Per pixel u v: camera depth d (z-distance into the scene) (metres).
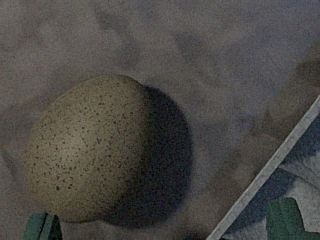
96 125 0.281
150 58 0.322
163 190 0.350
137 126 0.288
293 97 0.329
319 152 0.335
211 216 0.356
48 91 0.329
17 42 0.319
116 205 0.298
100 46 0.320
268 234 0.235
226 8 0.312
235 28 0.316
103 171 0.282
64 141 0.281
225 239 0.356
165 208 0.354
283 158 0.303
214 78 0.326
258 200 0.347
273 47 0.319
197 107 0.332
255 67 0.323
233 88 0.327
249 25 0.315
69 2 0.311
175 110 0.332
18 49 0.320
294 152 0.319
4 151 0.342
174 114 0.333
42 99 0.330
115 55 0.321
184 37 0.318
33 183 0.292
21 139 0.339
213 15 0.313
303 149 0.328
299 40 0.317
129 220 0.357
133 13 0.313
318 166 0.328
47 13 0.313
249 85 0.327
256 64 0.323
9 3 0.311
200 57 0.321
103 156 0.281
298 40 0.317
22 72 0.325
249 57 0.321
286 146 0.300
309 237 0.206
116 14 0.313
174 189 0.350
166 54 0.321
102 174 0.282
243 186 0.349
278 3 0.310
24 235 0.222
